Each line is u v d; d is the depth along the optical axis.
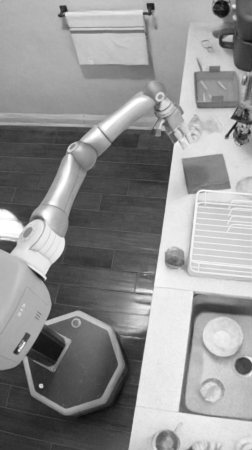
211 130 1.733
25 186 2.856
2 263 1.054
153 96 1.281
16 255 1.100
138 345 2.267
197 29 2.042
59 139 3.004
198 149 1.699
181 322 1.391
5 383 2.263
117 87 2.634
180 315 1.403
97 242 2.587
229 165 1.644
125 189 2.733
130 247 2.542
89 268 2.516
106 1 2.058
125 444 2.039
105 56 2.313
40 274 1.128
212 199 1.586
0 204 2.818
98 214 2.676
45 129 3.068
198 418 1.244
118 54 2.285
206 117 1.769
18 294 1.028
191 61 1.938
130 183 2.749
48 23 2.244
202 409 1.444
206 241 1.509
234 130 1.583
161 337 1.378
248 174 1.614
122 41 2.192
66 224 1.189
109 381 1.952
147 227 2.587
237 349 1.467
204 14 2.031
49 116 2.999
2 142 3.072
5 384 2.260
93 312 2.388
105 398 1.922
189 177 1.622
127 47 2.224
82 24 2.128
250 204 1.554
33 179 2.873
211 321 1.531
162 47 2.279
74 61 2.485
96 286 2.458
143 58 2.283
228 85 1.833
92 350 2.032
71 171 1.259
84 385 1.959
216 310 1.588
